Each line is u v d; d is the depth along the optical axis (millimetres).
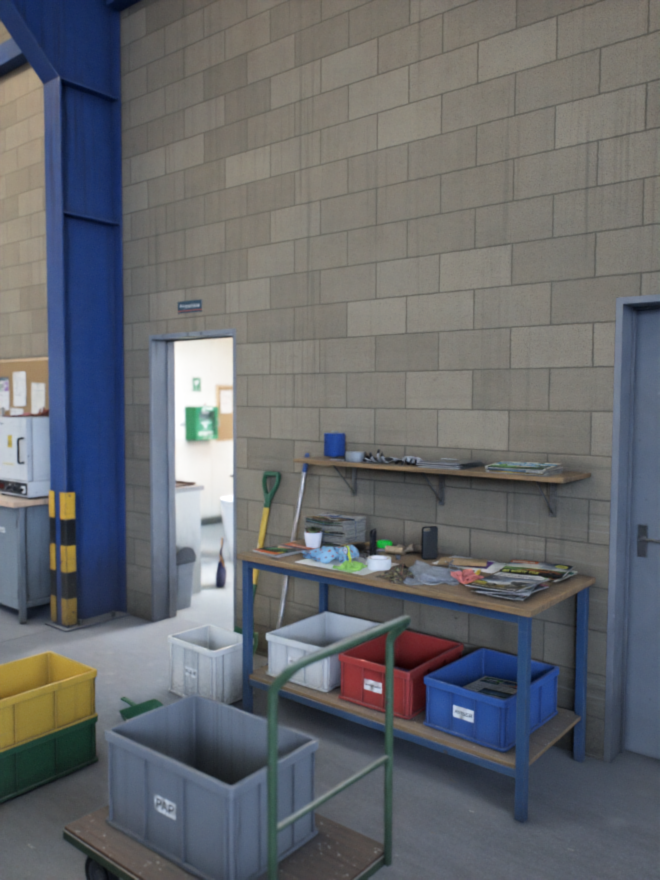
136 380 5463
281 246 4503
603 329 3308
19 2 4911
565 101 3372
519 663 2875
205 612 5715
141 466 5469
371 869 2264
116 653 4790
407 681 3303
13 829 2835
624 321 3274
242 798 2129
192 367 9414
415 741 3202
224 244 4815
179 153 5056
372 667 3401
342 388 4253
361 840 2378
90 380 5440
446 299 3802
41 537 5520
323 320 4320
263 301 4617
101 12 5387
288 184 4446
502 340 3616
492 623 3715
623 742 3470
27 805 3002
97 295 5456
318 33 4254
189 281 5046
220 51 4764
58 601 5336
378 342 4081
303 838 2353
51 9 5088
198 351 9480
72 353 5318
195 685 4014
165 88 5119
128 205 5435
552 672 3304
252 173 4630
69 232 5261
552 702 3346
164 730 2631
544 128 3439
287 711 3915
